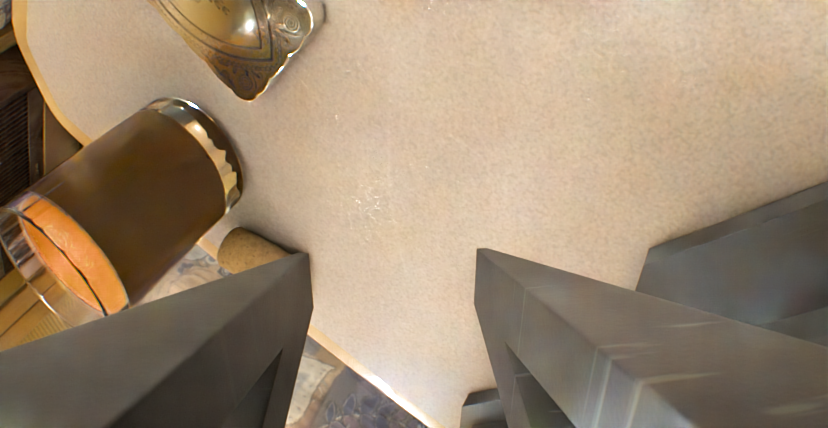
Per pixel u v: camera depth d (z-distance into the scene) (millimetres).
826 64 153
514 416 81
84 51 299
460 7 196
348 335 342
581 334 56
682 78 177
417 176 249
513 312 78
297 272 89
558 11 182
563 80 196
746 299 200
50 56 316
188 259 754
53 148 1131
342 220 286
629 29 176
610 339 54
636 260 225
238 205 316
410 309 303
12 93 905
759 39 159
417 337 314
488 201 240
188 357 51
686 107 182
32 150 1067
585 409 56
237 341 64
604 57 185
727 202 194
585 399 55
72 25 291
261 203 306
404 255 281
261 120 270
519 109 210
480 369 307
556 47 190
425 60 215
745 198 190
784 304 194
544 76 198
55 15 292
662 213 208
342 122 249
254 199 306
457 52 207
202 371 54
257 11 222
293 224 304
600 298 67
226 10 229
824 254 176
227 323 61
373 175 260
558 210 228
